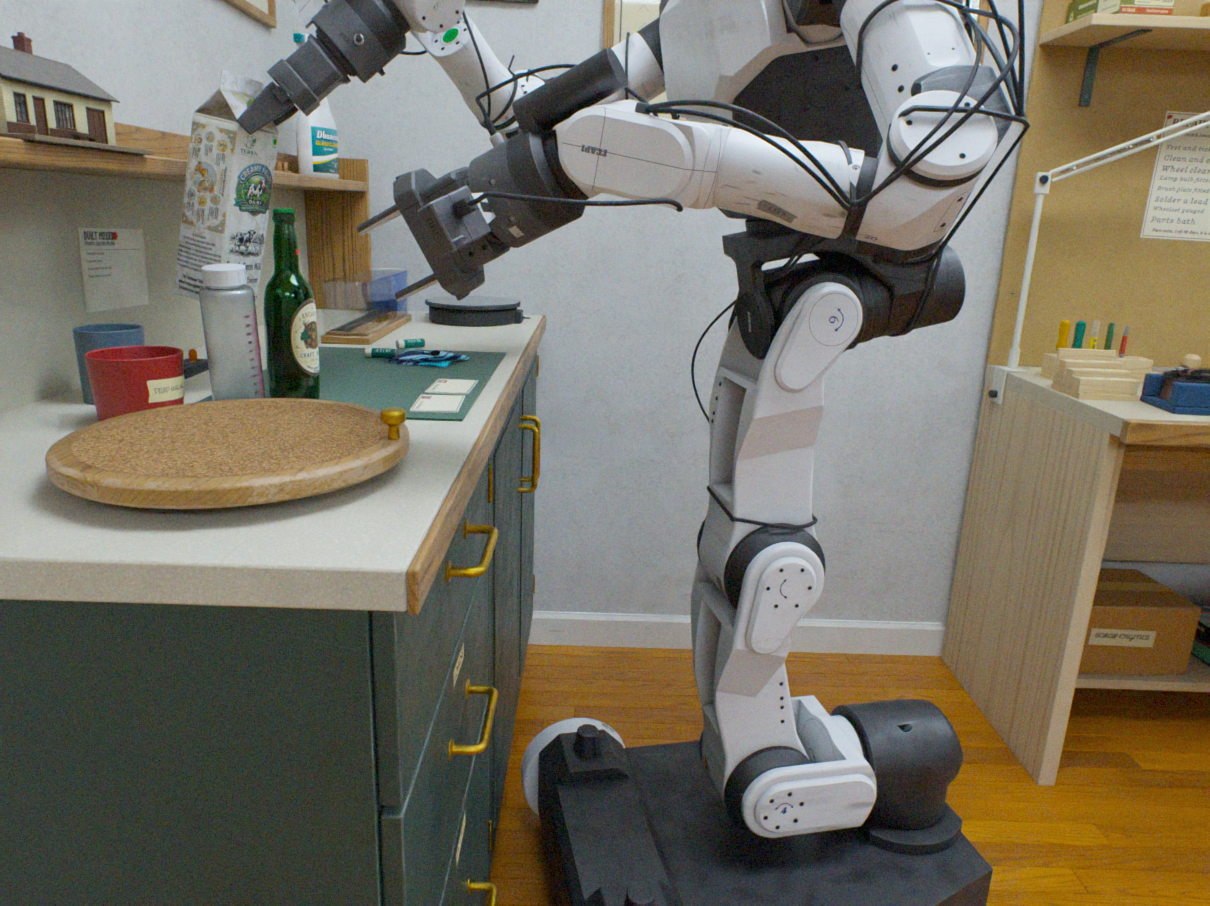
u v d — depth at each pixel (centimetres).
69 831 62.0
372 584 55.7
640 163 65.6
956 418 202.4
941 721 129.2
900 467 205.7
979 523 197.9
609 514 208.7
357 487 71.1
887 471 206.0
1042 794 166.2
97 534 59.3
